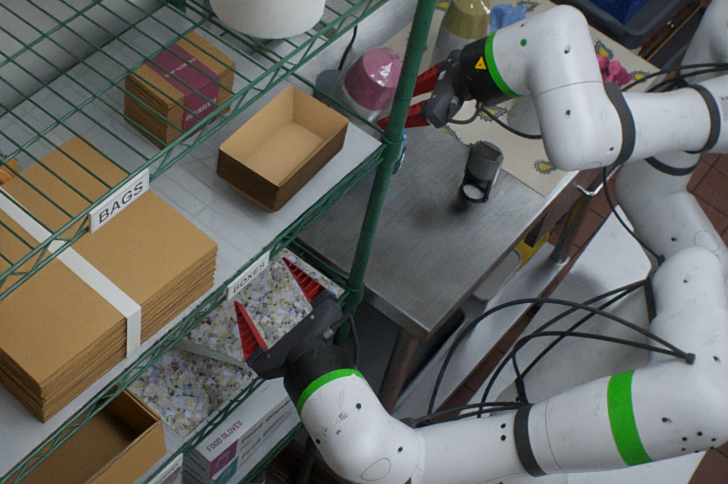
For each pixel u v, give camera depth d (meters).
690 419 1.475
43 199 1.595
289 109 1.771
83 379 1.511
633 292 1.689
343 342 2.261
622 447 1.529
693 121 1.743
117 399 1.885
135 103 1.769
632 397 1.522
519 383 1.878
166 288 1.538
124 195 1.263
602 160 1.700
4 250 1.539
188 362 2.008
